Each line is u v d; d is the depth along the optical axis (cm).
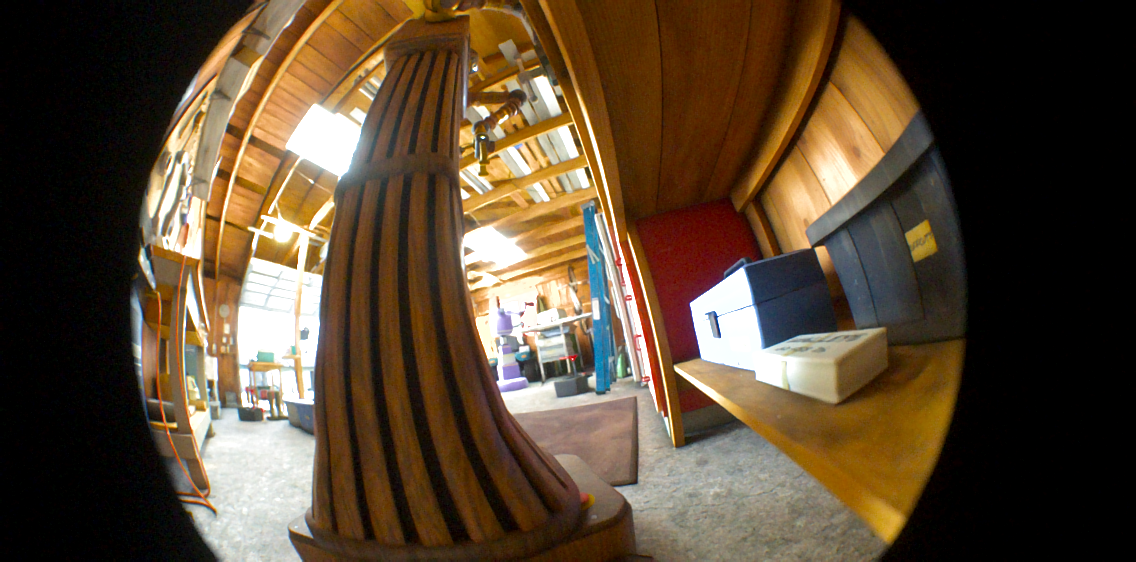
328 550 12.1
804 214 49.9
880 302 12.5
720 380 39.5
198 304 42.0
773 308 32.0
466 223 591.9
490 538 18.7
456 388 26.1
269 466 54.5
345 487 17.2
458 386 25.8
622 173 69.8
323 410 20.7
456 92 42.2
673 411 76.5
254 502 23.1
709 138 54.5
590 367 619.2
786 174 51.8
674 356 88.9
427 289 27.3
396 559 14.4
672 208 95.1
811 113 28.2
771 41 18.4
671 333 90.5
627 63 33.4
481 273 583.0
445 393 24.4
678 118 48.0
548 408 204.9
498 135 237.2
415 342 25.1
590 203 257.5
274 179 215.2
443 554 16.1
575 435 117.1
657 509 43.4
